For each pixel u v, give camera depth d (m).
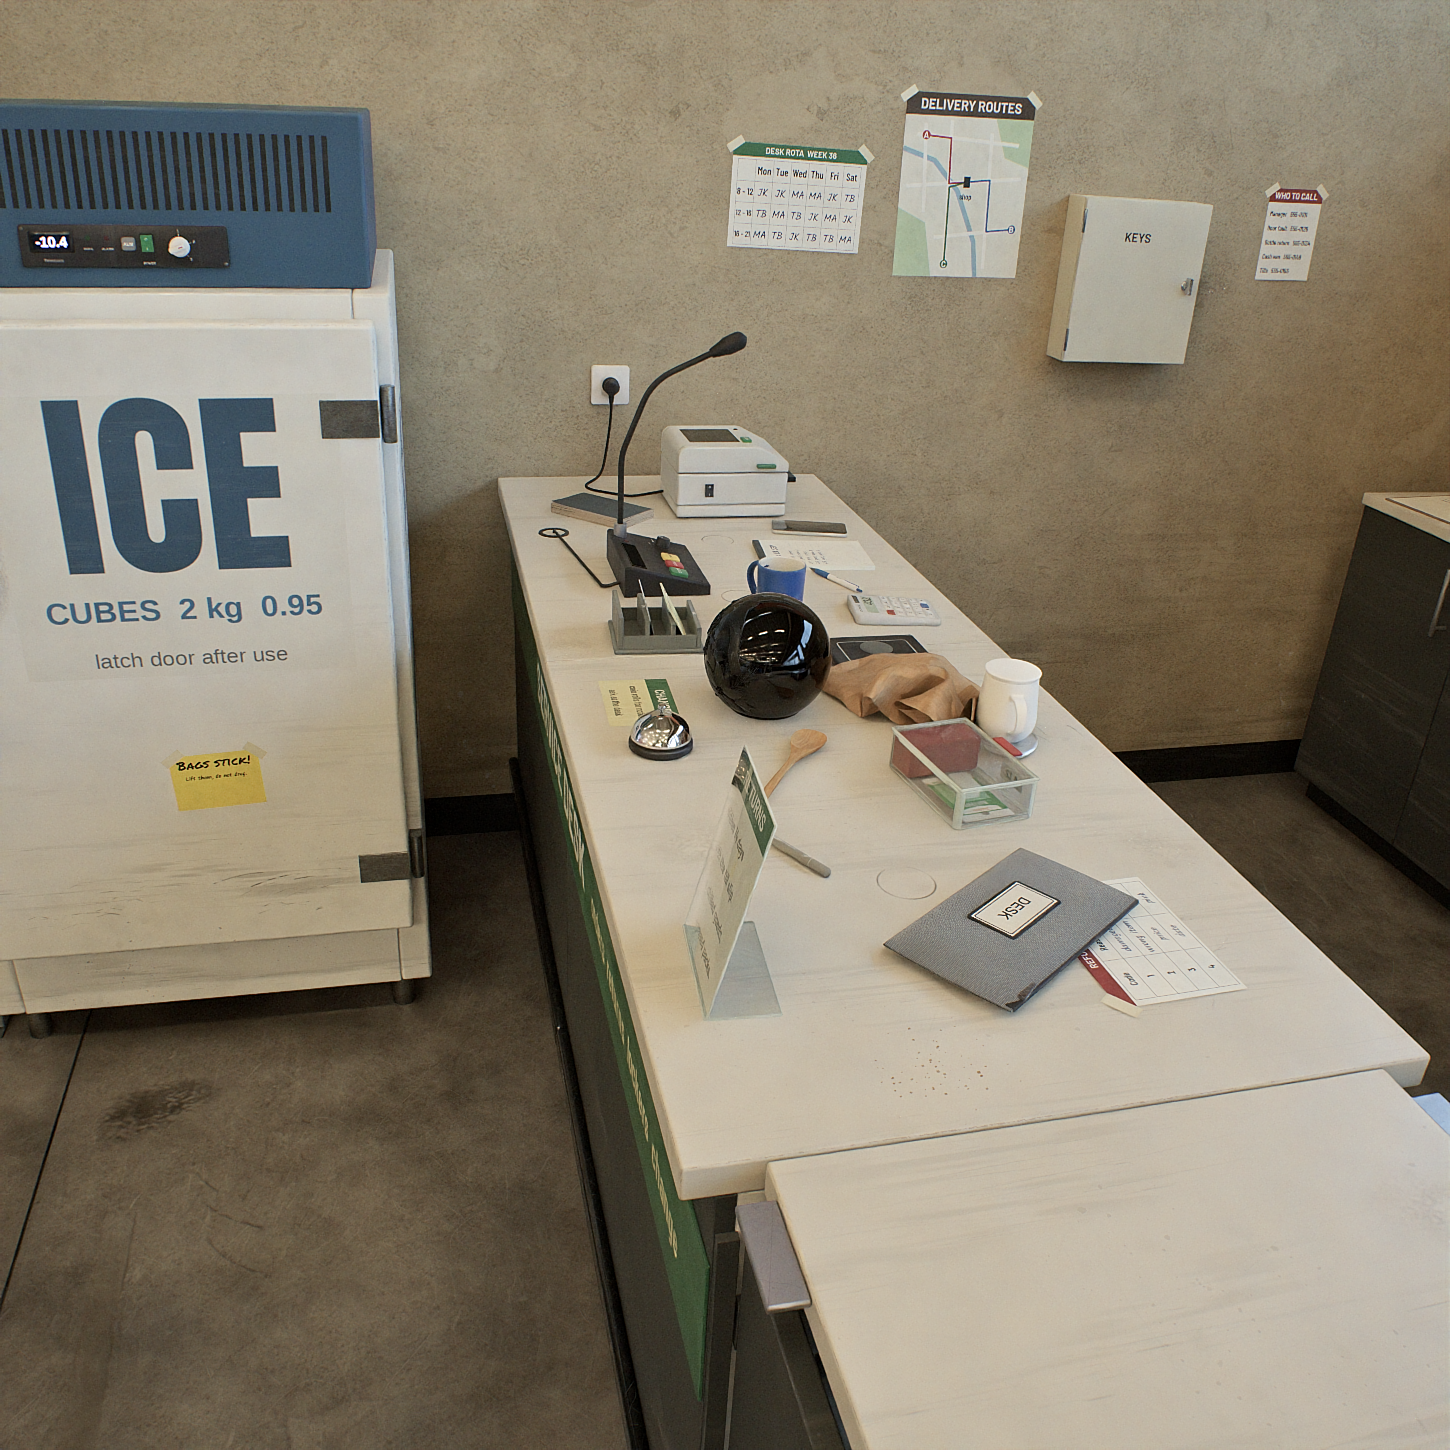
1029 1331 0.888
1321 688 3.428
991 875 1.391
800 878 1.406
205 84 2.349
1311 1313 0.911
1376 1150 1.065
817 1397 0.910
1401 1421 0.832
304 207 1.910
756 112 2.604
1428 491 3.427
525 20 2.430
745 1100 1.086
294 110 1.852
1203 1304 0.915
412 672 2.247
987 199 2.794
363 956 2.467
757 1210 0.982
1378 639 3.205
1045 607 3.301
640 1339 1.540
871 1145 1.051
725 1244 1.049
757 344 2.821
